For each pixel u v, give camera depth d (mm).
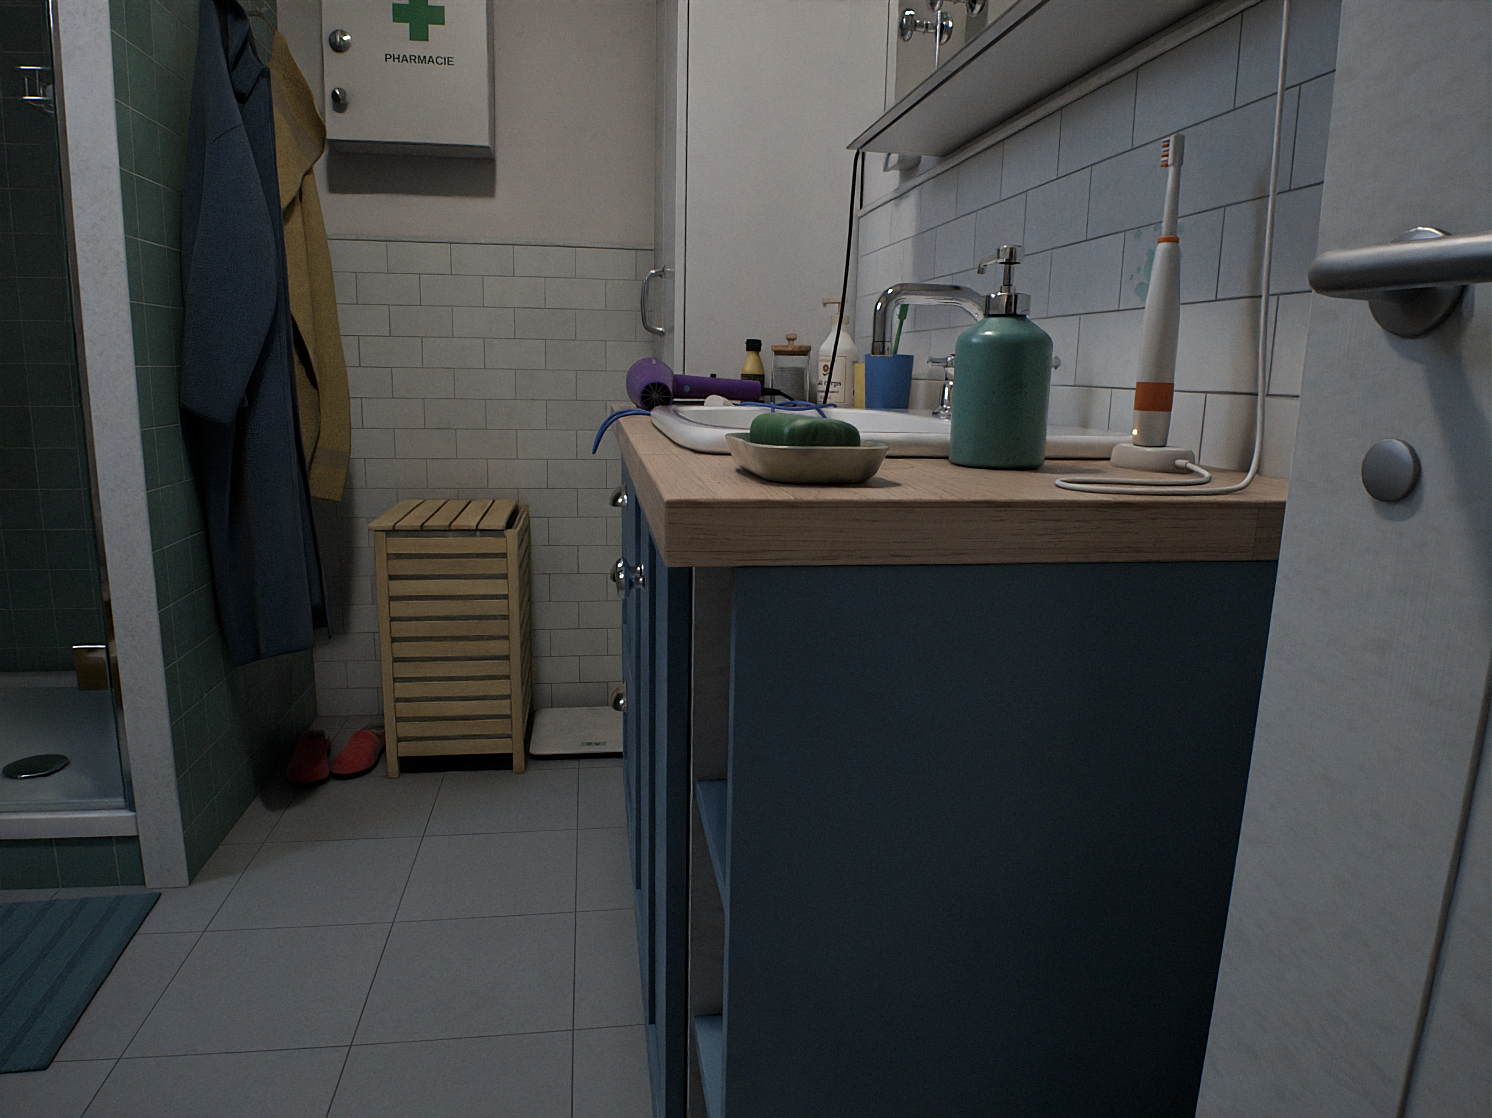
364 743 2144
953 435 719
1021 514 537
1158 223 845
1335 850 410
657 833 1007
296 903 1595
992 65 960
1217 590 572
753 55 1702
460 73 2088
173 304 1599
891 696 551
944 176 1358
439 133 2106
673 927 804
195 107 1589
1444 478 356
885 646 544
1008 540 539
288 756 2196
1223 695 587
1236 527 561
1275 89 692
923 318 1453
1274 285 700
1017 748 571
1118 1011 623
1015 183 1131
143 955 1434
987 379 686
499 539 2033
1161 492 566
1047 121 1048
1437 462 359
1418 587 368
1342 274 331
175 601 1604
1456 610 353
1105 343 938
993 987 603
